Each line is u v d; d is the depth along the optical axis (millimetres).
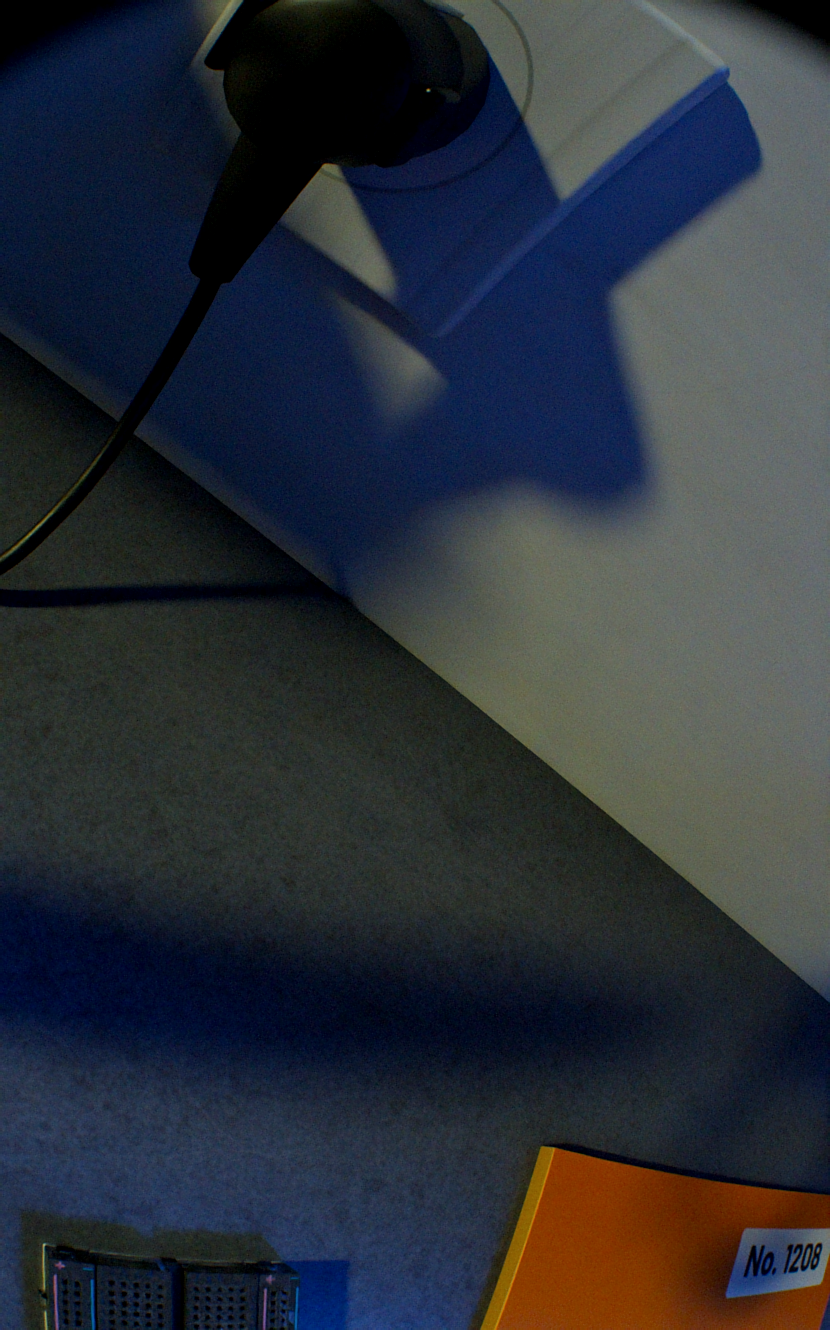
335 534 187
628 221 102
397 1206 141
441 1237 143
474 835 197
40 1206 98
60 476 161
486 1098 167
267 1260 118
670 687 186
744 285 103
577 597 175
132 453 176
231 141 101
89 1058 119
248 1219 121
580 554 165
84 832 137
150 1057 126
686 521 148
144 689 157
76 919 129
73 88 98
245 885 154
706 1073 218
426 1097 158
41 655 144
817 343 105
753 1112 227
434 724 204
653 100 76
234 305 142
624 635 179
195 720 162
